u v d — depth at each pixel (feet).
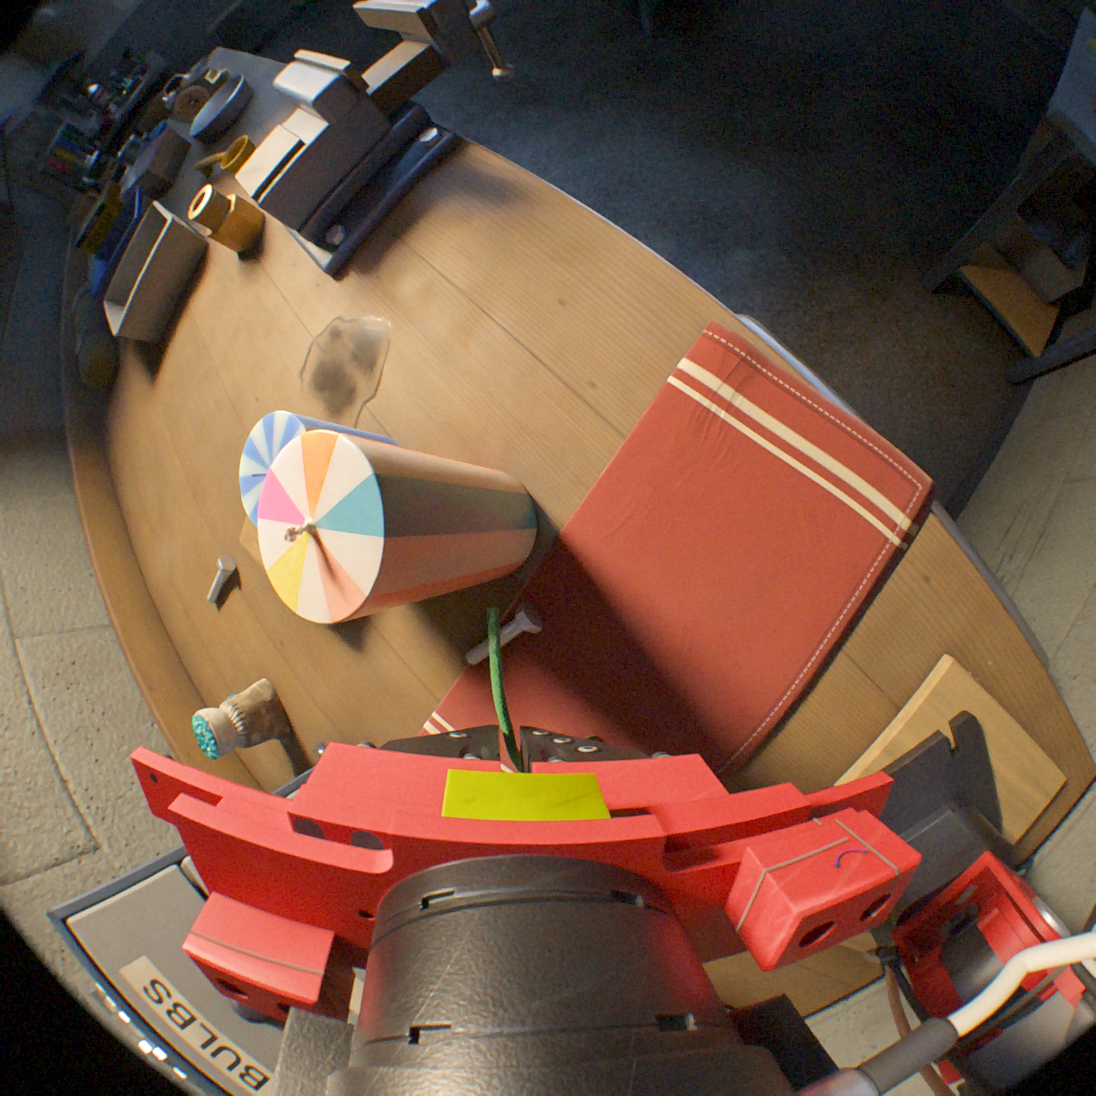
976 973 0.211
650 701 0.866
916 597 0.792
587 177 4.117
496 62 1.053
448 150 1.023
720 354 0.865
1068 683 1.091
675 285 0.914
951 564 0.780
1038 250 2.284
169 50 3.893
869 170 3.616
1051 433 2.304
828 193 3.691
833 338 3.638
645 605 0.880
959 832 0.559
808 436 0.842
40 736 0.431
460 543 0.616
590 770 0.316
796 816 0.255
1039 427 2.517
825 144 3.710
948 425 3.403
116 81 2.787
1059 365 2.593
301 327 1.085
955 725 0.683
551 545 0.923
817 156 3.722
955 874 0.462
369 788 0.246
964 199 3.398
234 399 1.124
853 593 0.807
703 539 0.869
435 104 4.582
